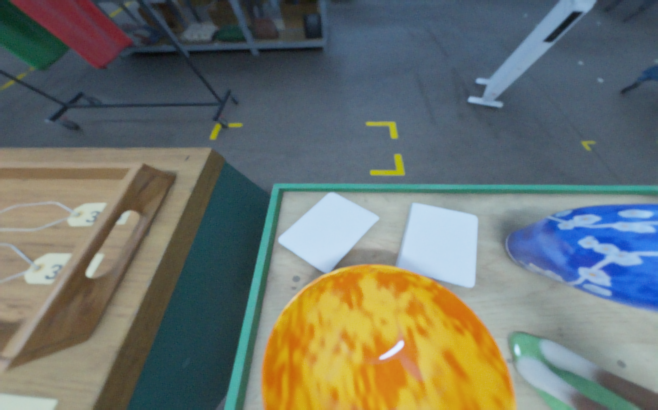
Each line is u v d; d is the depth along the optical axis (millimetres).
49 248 175
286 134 1457
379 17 2447
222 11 1979
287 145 1400
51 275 162
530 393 201
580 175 1181
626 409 185
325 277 190
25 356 114
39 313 120
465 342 183
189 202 204
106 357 138
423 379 192
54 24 841
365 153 1334
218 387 267
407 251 263
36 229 184
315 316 222
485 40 2051
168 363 187
